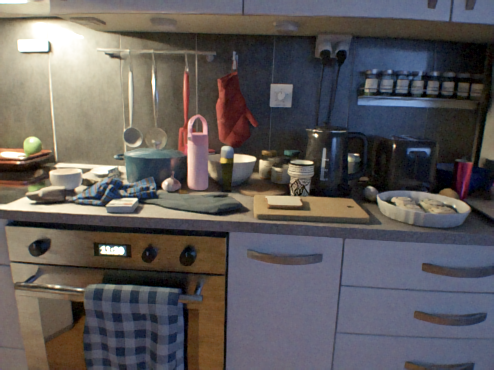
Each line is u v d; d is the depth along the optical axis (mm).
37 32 1430
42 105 1497
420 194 1100
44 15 1390
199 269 942
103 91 1468
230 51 1400
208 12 1062
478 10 1011
